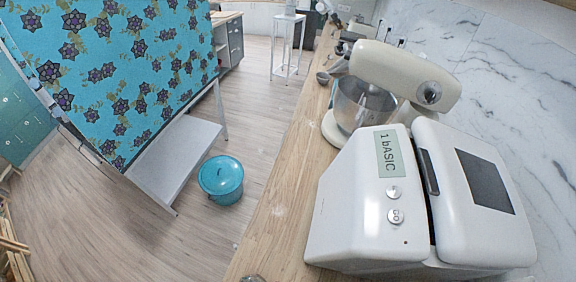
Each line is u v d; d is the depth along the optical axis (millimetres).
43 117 1776
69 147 1866
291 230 418
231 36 2251
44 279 827
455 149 178
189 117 1726
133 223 1267
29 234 1058
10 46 562
